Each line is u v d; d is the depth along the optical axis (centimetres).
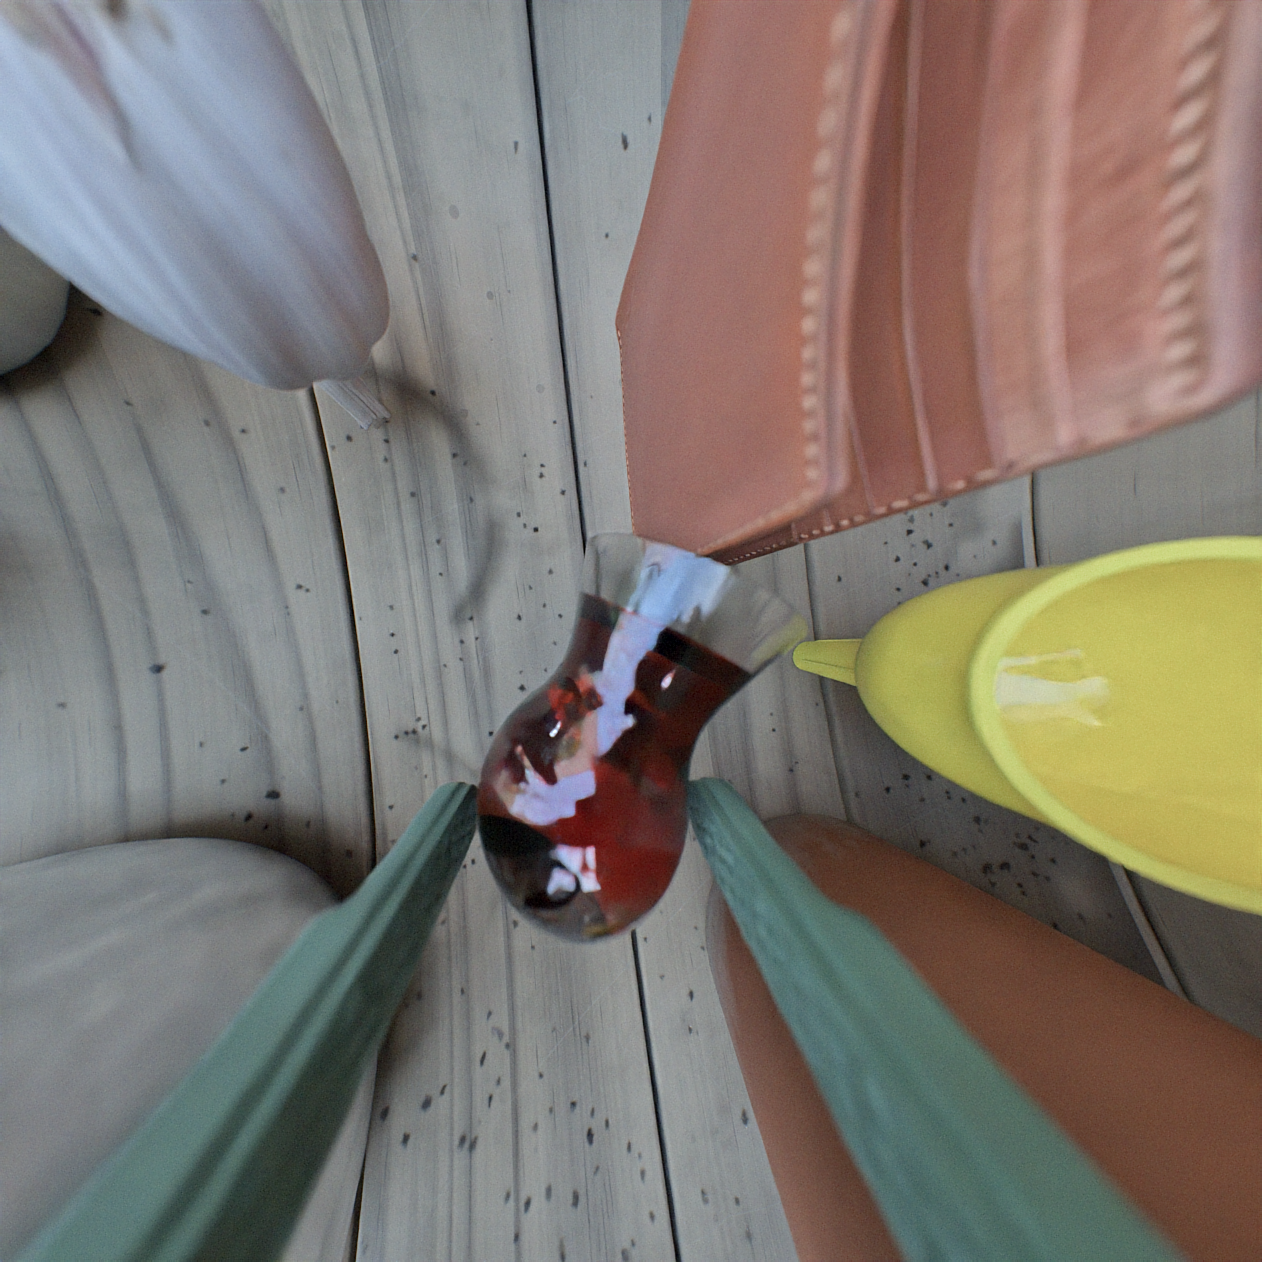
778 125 5.0
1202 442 11.7
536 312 12.6
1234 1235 5.8
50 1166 6.4
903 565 13.7
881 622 8.7
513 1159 12.4
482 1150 12.4
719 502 6.5
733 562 11.4
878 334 6.4
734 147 5.9
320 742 12.0
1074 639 9.0
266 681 11.8
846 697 13.5
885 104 6.2
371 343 8.0
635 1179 12.7
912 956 8.2
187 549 11.7
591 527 12.8
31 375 11.5
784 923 5.2
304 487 12.0
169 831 11.7
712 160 6.5
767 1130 9.4
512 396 12.5
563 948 12.6
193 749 11.7
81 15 5.2
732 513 6.1
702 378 6.7
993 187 5.4
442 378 12.3
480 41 12.5
